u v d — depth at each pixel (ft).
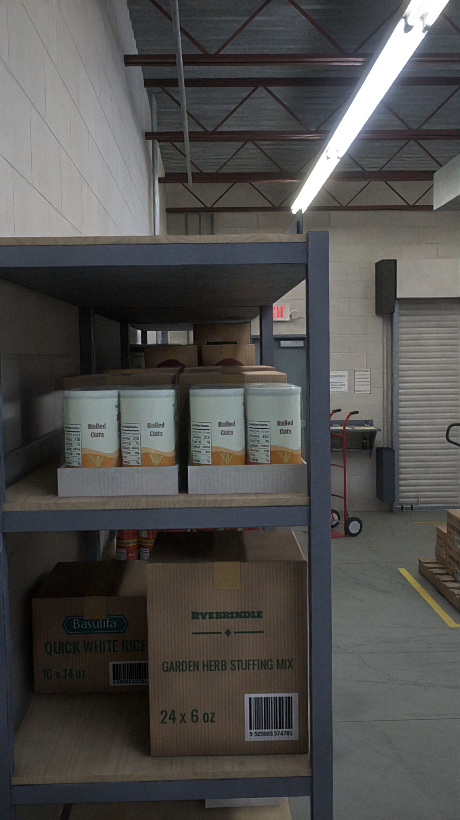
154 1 14.368
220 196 29.363
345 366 30.717
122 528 4.577
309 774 4.711
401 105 21.713
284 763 4.771
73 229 8.481
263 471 4.762
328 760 4.688
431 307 30.586
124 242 4.477
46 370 6.915
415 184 30.333
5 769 4.638
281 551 5.025
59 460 6.421
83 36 9.453
